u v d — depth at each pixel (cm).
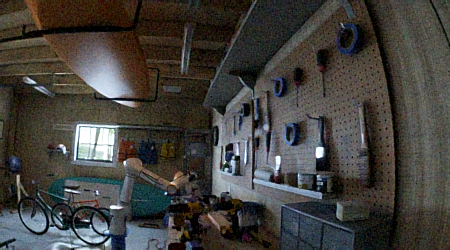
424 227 35.7
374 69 56.1
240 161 193.1
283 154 115.1
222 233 119.4
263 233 125.6
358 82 63.4
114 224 145.4
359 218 48.7
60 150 392.5
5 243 91.7
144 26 224.1
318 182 71.1
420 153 41.4
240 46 127.5
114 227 144.7
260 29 108.4
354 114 65.3
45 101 424.0
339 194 67.8
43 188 392.1
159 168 465.2
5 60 226.5
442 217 30.8
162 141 474.4
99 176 431.5
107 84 199.0
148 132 462.4
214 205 117.9
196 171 482.1
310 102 92.1
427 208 36.3
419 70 41.6
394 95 51.0
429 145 38.7
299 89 101.6
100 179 419.6
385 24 51.7
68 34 108.1
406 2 41.8
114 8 101.4
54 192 381.8
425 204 37.3
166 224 387.8
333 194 68.8
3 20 159.8
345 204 51.8
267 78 141.4
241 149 192.2
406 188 44.5
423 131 40.9
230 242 111.1
